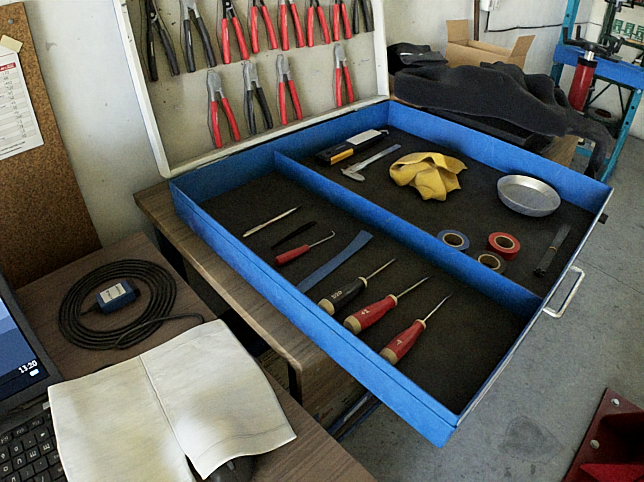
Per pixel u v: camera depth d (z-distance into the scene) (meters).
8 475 0.385
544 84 0.973
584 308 1.600
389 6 1.204
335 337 0.505
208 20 0.747
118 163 0.841
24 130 0.650
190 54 0.731
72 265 0.725
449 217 0.804
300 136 0.960
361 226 0.776
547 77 0.975
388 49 1.262
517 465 1.083
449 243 0.736
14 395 0.449
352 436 1.188
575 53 2.354
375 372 0.467
